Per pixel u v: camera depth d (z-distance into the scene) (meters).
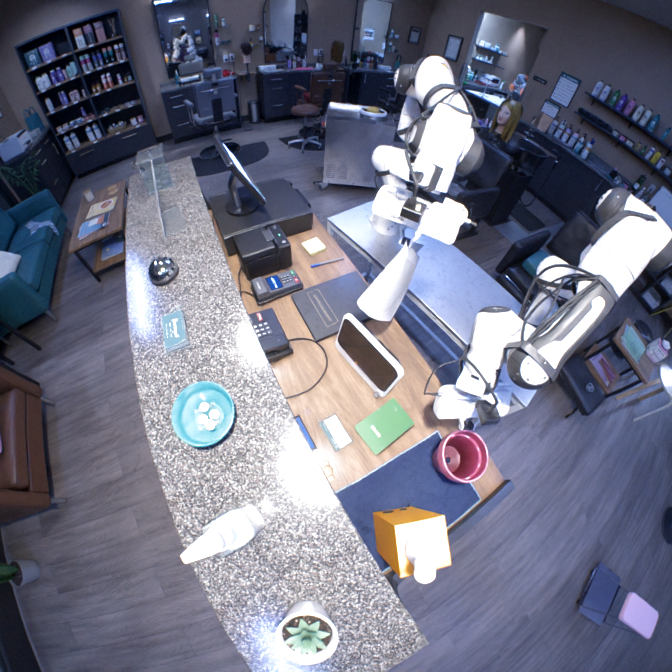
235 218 1.042
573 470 1.404
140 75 2.338
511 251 1.630
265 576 0.340
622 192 0.372
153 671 0.642
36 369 1.386
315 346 0.889
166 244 0.686
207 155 2.968
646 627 0.528
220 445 0.445
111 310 1.716
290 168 2.877
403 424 0.771
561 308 0.387
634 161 2.029
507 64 4.504
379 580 0.351
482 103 4.791
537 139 2.799
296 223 1.105
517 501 1.307
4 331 1.276
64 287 1.779
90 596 0.783
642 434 1.546
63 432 1.224
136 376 0.488
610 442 1.510
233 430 0.462
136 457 1.251
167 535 1.071
